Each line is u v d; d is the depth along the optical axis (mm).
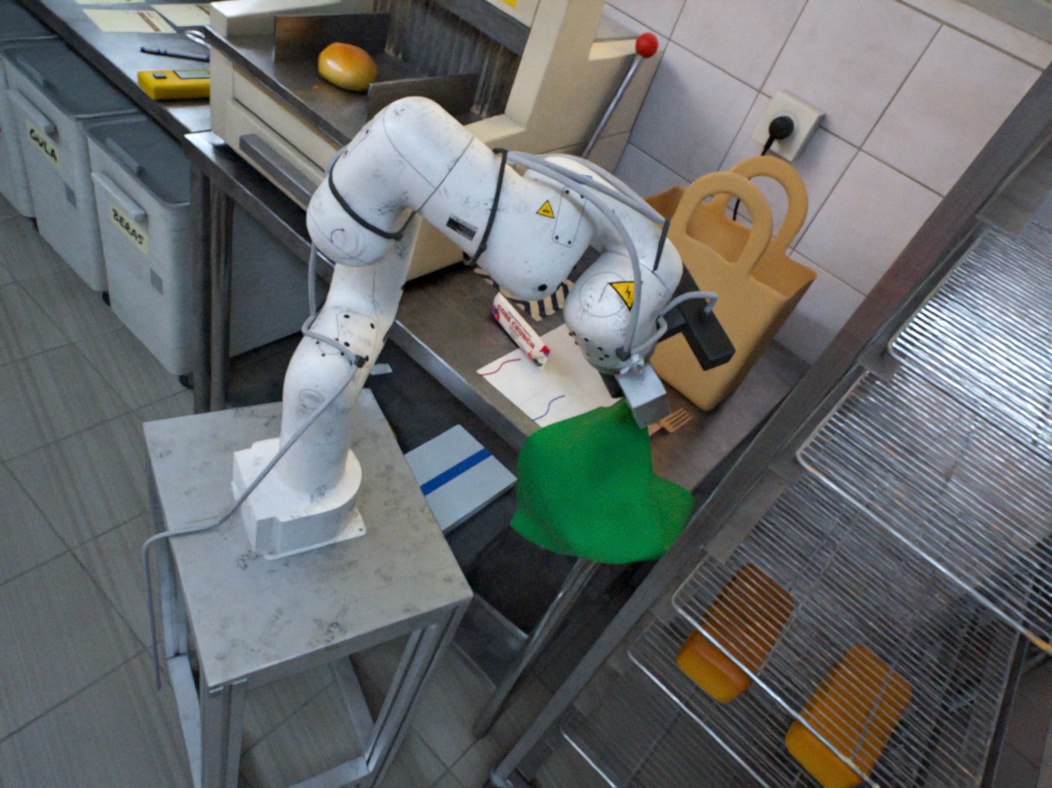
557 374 1116
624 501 942
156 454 921
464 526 1678
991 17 1019
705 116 1326
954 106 1082
